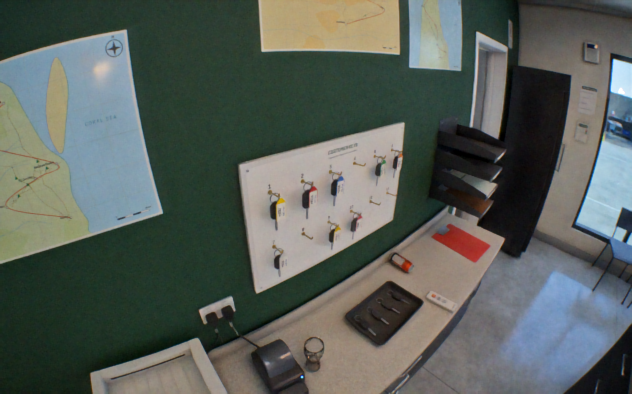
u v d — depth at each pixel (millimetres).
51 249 474
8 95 352
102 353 603
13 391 424
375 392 668
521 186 2012
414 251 1324
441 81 1148
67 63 407
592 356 811
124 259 585
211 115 612
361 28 777
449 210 1708
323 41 716
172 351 648
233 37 581
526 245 2009
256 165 700
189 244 676
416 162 1196
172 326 718
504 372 1123
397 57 912
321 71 743
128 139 522
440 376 1282
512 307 1609
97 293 562
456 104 1313
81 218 503
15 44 332
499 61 1844
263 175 720
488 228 2407
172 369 622
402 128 1020
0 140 362
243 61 613
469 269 1120
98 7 406
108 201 531
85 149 475
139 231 591
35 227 442
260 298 884
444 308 936
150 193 582
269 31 623
